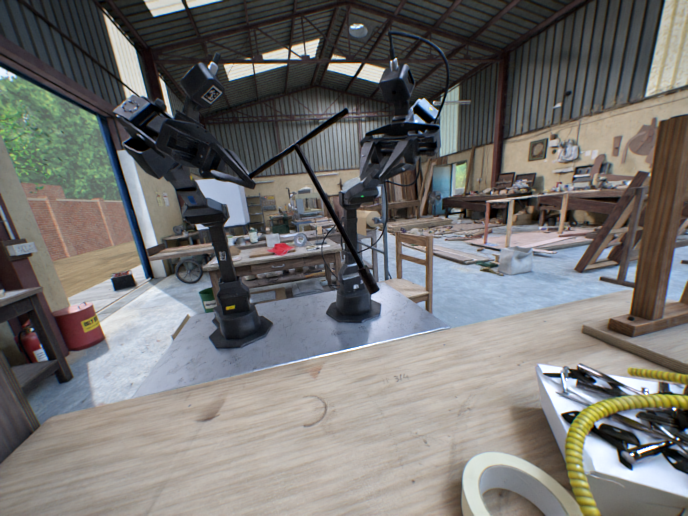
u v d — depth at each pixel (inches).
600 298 29.68
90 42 156.80
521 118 289.95
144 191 187.44
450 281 128.97
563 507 10.24
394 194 482.14
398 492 12.61
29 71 112.34
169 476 14.56
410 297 73.76
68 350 97.62
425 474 13.28
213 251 175.12
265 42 274.01
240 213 203.08
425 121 19.53
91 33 159.08
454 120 389.75
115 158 178.59
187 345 32.53
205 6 203.83
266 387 20.88
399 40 297.58
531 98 276.49
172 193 240.57
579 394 13.66
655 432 10.65
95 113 164.02
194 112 15.10
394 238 266.25
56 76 120.13
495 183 327.12
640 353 19.84
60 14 134.56
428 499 12.20
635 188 96.03
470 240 206.77
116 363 86.37
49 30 126.29
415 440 15.14
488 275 131.74
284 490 13.23
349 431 16.18
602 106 220.72
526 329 25.11
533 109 275.90
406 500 12.25
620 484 9.83
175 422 18.31
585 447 11.05
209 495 13.37
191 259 171.86
